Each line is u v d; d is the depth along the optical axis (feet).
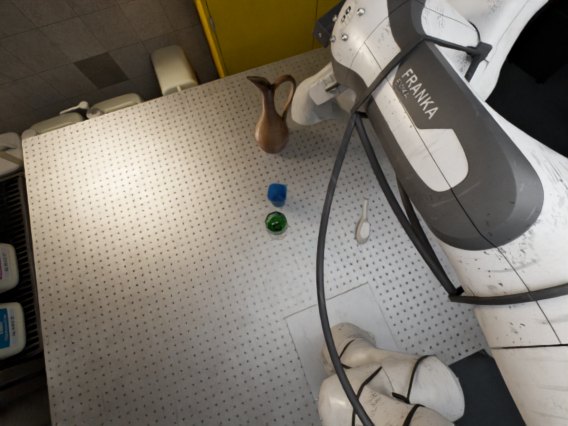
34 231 2.873
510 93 6.531
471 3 0.760
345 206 2.959
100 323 2.603
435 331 2.584
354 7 0.685
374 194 3.001
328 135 3.224
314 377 2.444
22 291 3.282
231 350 2.534
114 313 2.630
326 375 2.449
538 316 0.411
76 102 4.781
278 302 2.698
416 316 2.624
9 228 3.376
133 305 2.652
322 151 3.160
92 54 4.148
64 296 2.677
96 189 3.016
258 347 2.542
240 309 2.679
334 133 3.232
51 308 2.644
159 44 4.429
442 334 2.576
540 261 0.405
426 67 0.527
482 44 0.683
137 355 2.521
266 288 2.701
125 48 4.267
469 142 0.447
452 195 0.465
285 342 2.555
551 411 0.390
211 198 2.985
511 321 0.447
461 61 0.724
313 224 2.898
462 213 0.452
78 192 3.005
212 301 2.664
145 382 2.456
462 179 0.455
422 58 0.537
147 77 4.897
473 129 0.445
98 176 3.063
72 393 2.430
